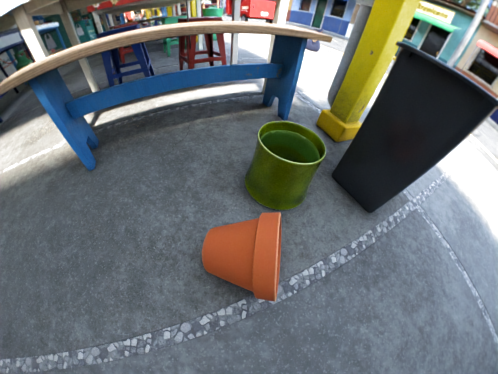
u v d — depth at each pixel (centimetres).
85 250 46.3
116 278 42.5
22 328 30.8
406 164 36.8
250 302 41.0
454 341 27.9
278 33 47.3
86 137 62.8
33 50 39.0
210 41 118.5
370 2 35.6
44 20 218.5
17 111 118.7
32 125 94.3
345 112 69.0
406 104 30.1
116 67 110.2
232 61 126.1
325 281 43.3
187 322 37.9
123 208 55.0
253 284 29.7
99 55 230.5
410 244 48.5
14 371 23.5
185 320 38.0
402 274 42.8
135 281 42.5
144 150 71.3
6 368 23.2
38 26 148.3
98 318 36.3
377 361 30.2
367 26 41.4
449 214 56.0
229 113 88.9
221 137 76.4
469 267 40.9
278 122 50.5
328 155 72.4
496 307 29.0
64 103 47.7
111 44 34.4
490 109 14.4
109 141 75.9
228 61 153.5
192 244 49.0
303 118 89.7
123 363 31.1
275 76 73.3
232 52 119.7
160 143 73.9
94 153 71.1
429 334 31.3
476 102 16.2
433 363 26.2
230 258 33.2
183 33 39.6
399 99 31.0
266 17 477.2
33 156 72.9
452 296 36.2
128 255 46.4
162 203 56.4
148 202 56.5
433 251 46.4
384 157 42.0
